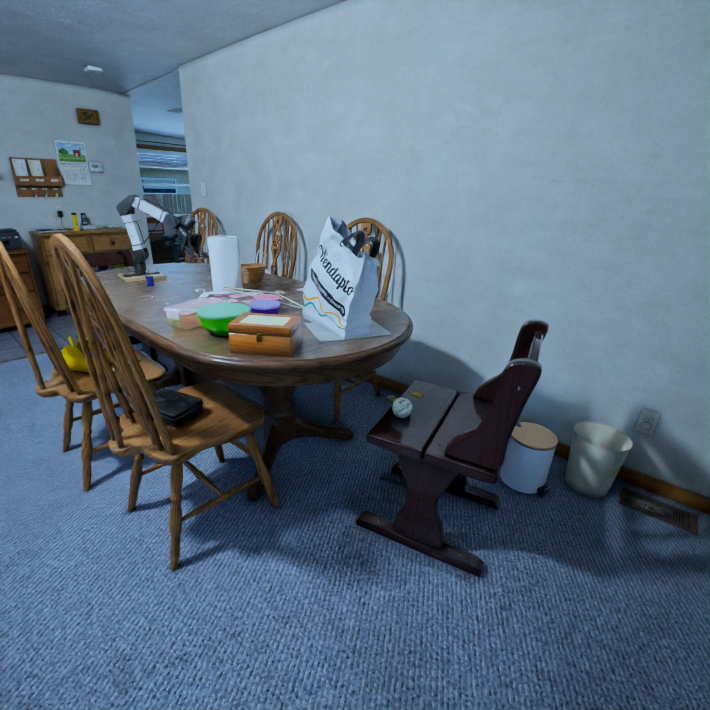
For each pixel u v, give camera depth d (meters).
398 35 1.923
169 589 1.233
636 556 1.404
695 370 1.519
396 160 2.135
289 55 2.406
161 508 1.561
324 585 1.275
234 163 3.055
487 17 1.644
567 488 1.756
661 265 1.502
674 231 1.444
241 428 1.346
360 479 1.779
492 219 1.889
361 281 1.278
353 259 1.242
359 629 1.142
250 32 2.495
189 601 1.199
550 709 0.950
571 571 1.344
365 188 2.320
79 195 4.005
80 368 1.702
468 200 1.939
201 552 1.374
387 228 2.299
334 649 1.085
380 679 1.015
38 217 3.781
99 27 2.388
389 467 1.867
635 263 1.558
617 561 1.383
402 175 2.137
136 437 1.269
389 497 1.676
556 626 1.158
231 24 2.373
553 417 1.961
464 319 2.138
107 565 1.300
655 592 1.263
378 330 1.447
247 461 1.870
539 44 1.552
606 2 1.371
